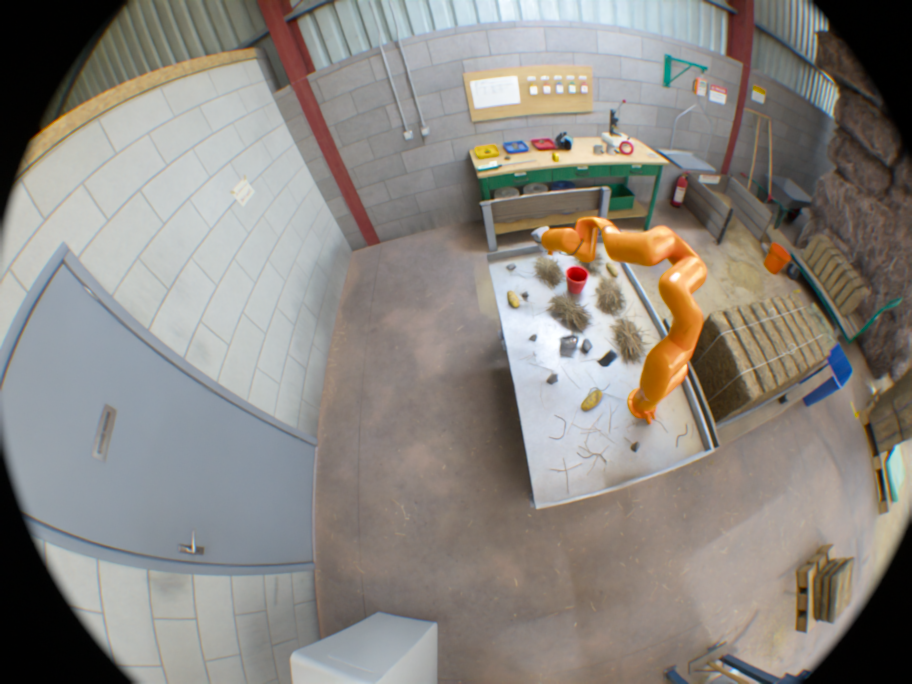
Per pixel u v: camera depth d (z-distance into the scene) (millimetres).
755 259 2100
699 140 2101
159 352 791
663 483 1356
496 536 1417
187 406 912
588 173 2040
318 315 2339
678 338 595
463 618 1138
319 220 2498
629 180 2682
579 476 855
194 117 833
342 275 2906
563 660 861
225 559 789
